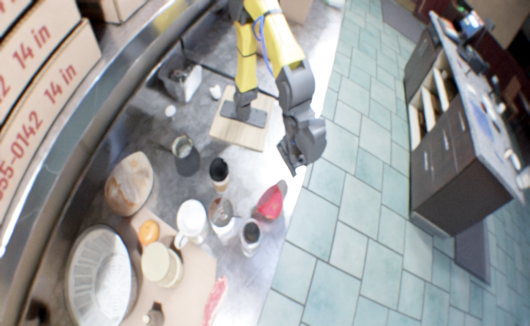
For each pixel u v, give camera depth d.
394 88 2.462
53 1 0.117
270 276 0.603
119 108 0.686
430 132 1.587
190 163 0.670
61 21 0.135
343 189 1.775
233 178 0.717
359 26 3.046
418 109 2.168
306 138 0.418
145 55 0.727
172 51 0.832
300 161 0.529
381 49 2.841
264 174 0.733
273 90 0.898
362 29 3.010
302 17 1.124
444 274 1.499
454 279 1.478
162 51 0.817
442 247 1.610
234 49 0.997
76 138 0.188
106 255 0.544
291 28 1.126
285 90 0.394
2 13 0.068
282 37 0.390
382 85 2.442
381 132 2.095
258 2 0.390
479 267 1.520
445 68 1.641
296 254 1.525
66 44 0.152
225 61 0.954
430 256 1.570
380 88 2.408
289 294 1.408
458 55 1.396
